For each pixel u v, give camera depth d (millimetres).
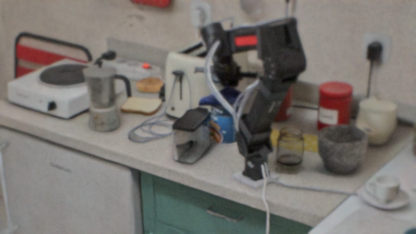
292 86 2559
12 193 2697
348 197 2038
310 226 2035
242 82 2494
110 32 2974
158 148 2296
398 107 2371
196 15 2658
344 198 2027
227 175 2146
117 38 2966
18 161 2604
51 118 2495
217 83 2235
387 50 2345
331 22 2423
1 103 2607
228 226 2212
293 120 2437
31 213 2681
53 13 3109
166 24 2802
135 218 2404
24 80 2584
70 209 2547
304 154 2241
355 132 2155
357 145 2074
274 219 2096
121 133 2388
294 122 2424
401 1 2267
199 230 2286
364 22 2360
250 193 2060
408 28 2288
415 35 2284
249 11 2579
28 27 3226
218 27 2123
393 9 2291
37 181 2588
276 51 1828
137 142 2333
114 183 2371
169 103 2440
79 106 2490
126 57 2931
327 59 2484
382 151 2244
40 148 2508
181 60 2357
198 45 2472
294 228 2069
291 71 1844
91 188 2443
